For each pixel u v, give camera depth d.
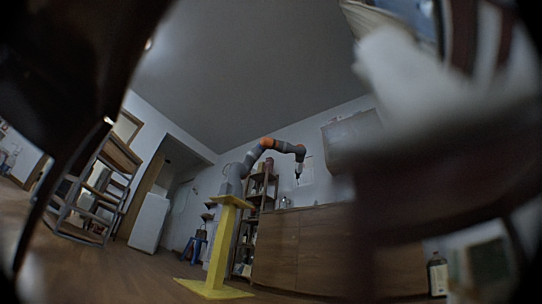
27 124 0.273
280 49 1.961
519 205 0.107
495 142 0.053
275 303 0.908
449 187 0.067
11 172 0.749
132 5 0.201
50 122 0.361
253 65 2.197
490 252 0.162
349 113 2.312
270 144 1.681
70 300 0.193
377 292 0.058
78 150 0.393
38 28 0.193
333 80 2.208
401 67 0.192
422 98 0.151
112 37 0.229
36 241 0.320
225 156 3.975
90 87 0.435
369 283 0.064
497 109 0.053
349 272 0.073
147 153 2.743
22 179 0.882
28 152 1.014
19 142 0.900
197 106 2.943
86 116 0.458
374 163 0.106
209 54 2.097
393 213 0.083
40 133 0.321
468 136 0.069
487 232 0.284
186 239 3.093
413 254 0.745
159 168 3.094
